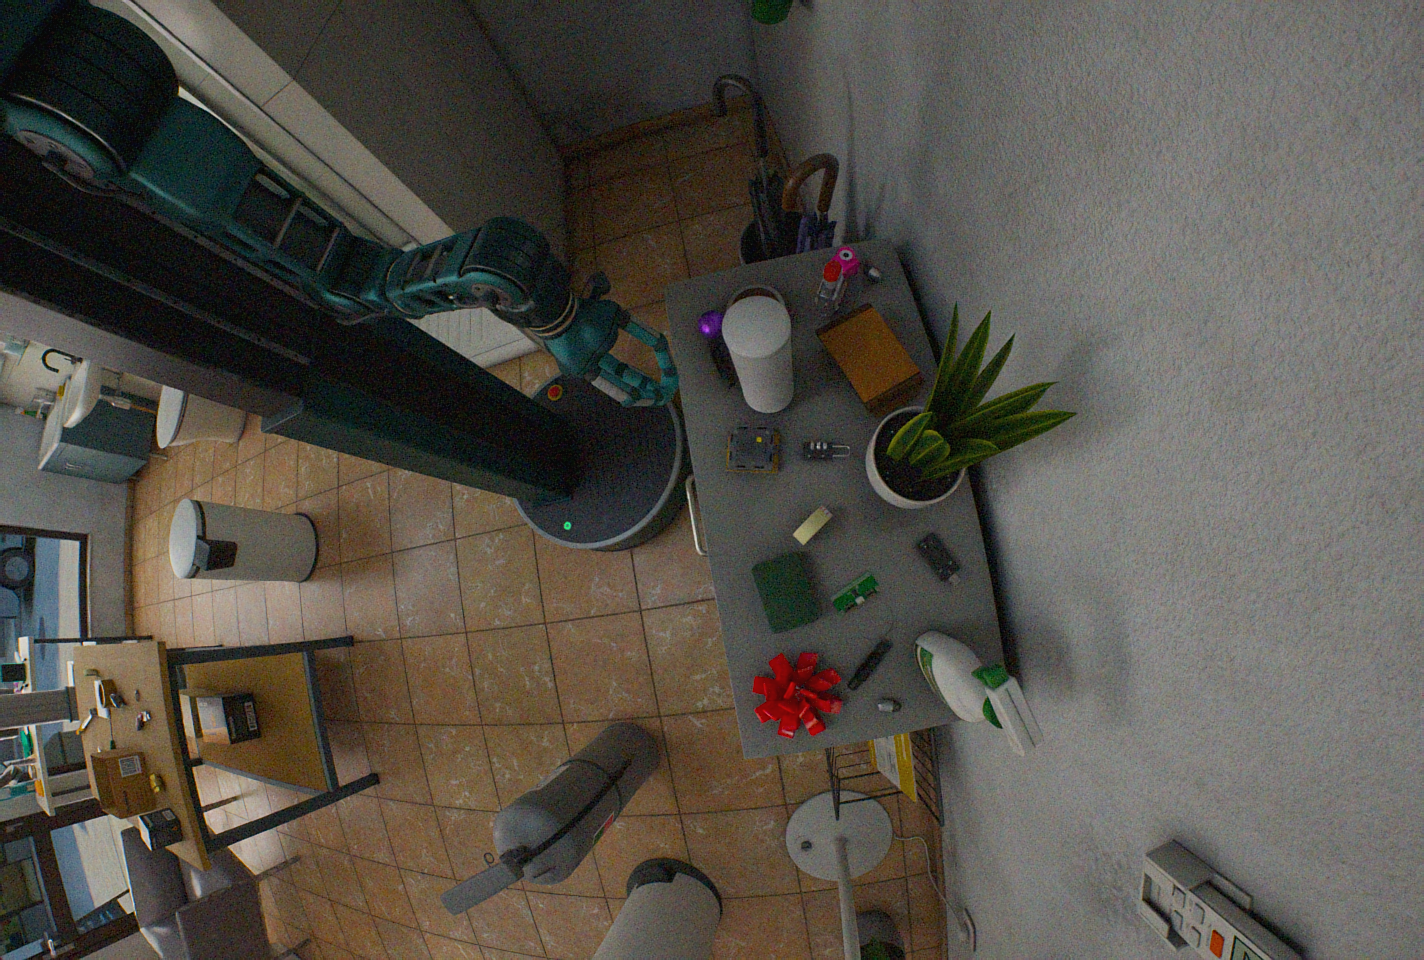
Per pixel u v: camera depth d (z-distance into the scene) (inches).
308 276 14.72
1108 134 8.66
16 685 42.99
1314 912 3.90
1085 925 13.97
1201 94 5.32
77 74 3.73
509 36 45.61
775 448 26.22
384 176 28.79
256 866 63.42
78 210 7.22
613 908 51.63
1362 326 3.81
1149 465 11.20
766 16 26.47
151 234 10.54
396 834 58.47
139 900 37.09
